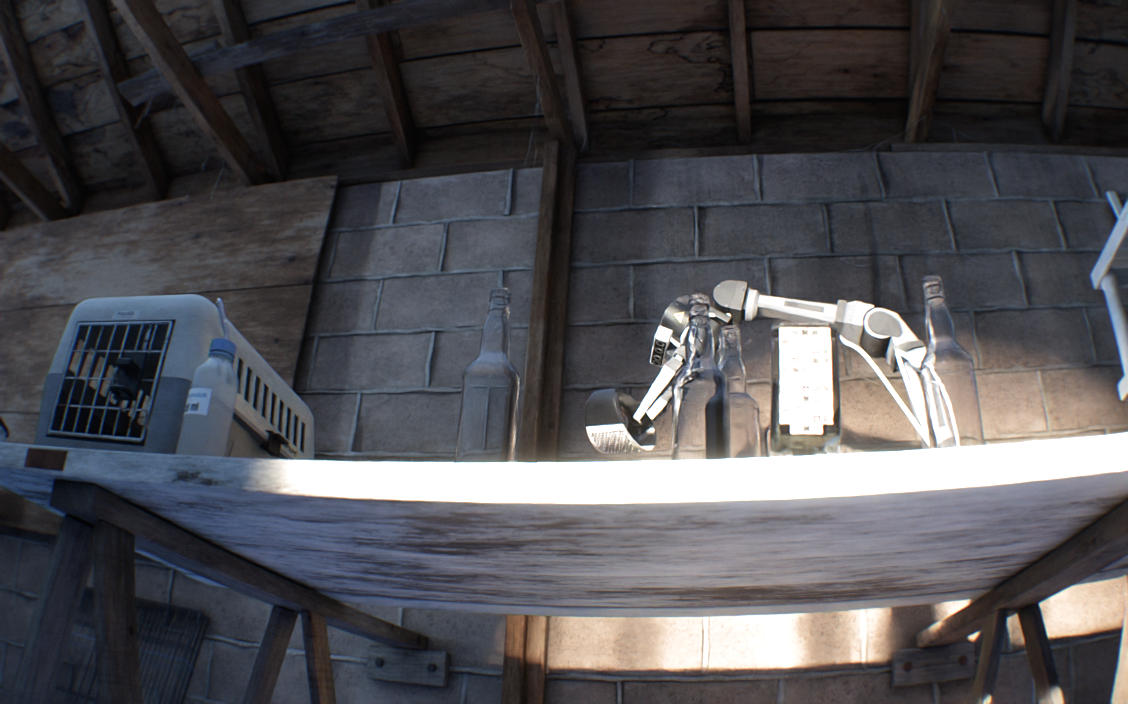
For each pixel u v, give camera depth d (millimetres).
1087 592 1768
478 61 2800
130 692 843
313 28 2383
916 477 721
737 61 2560
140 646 2083
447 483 804
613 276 2482
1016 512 813
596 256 2525
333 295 2639
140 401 1336
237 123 3051
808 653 1874
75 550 929
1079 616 1744
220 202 2883
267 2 2679
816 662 1859
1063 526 886
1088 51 2399
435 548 1024
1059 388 2048
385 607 2119
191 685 2081
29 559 2373
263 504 882
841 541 914
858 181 2490
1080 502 787
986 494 732
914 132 2506
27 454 919
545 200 2545
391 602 1502
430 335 2498
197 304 1091
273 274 2660
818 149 2577
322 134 3062
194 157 3178
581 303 2457
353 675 2039
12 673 2167
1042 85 2538
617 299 2442
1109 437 692
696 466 768
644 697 1897
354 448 2363
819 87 2715
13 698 809
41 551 2381
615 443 1266
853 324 1342
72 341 1077
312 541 1060
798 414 922
